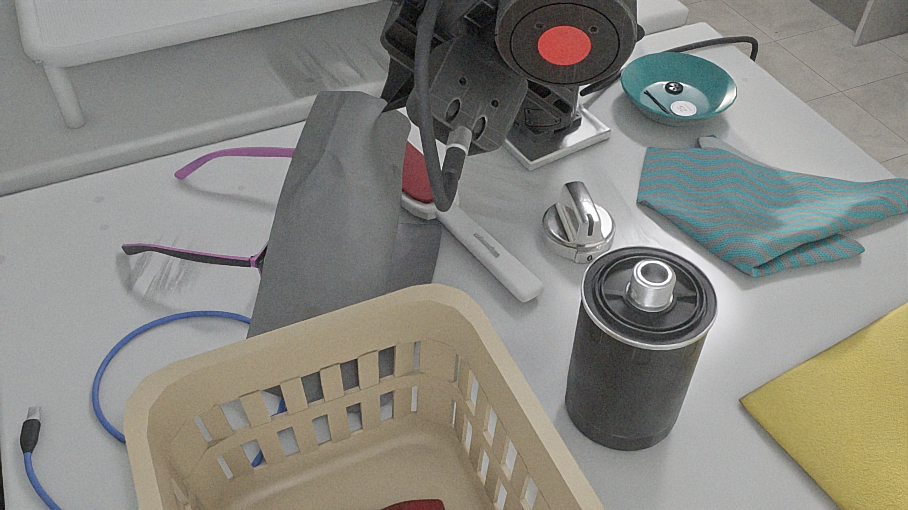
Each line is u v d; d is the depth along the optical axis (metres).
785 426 0.559
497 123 0.416
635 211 0.718
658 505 0.529
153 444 0.431
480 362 0.475
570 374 0.544
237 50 0.887
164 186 0.737
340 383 0.504
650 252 0.510
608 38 0.368
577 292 0.653
